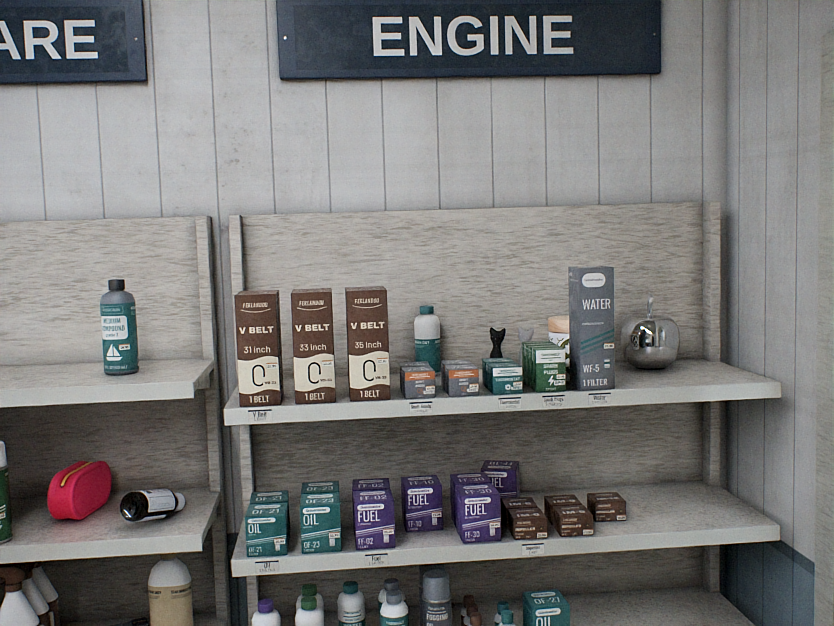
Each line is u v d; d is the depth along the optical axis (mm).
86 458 2117
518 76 2160
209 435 2093
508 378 1854
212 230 2121
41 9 2019
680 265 2219
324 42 2088
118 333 1873
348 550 1858
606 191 2208
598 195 2207
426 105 2145
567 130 2184
